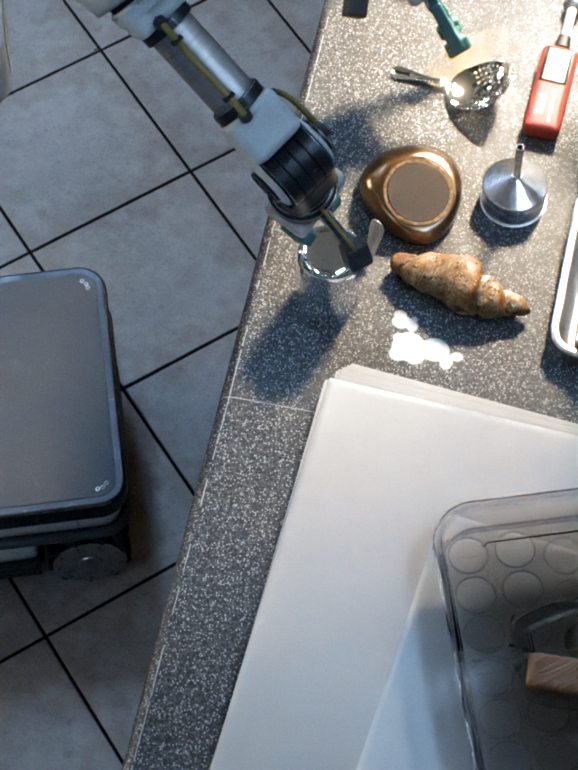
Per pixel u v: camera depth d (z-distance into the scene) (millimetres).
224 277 3601
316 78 2687
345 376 2451
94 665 3249
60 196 3688
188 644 2301
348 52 2708
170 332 3547
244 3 3902
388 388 2444
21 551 3211
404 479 2379
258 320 2507
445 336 2494
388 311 2512
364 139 2639
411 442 2403
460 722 2234
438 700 2247
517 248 2555
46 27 3877
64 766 3169
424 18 2735
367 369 2464
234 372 2474
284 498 2389
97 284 3297
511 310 2485
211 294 3584
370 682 2258
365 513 2359
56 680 3238
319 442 2404
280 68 3825
